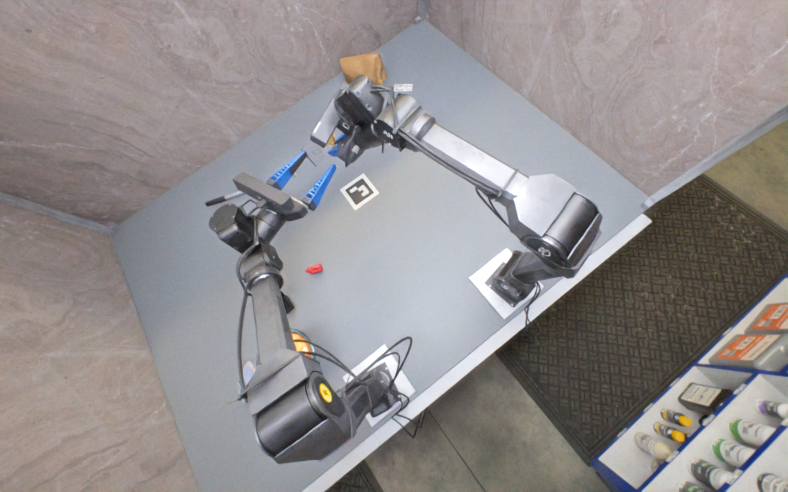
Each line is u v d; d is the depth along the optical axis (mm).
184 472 727
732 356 1138
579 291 1487
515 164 889
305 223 926
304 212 612
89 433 616
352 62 1002
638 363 1355
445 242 842
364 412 487
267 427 342
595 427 1301
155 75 781
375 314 805
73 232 901
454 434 1373
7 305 638
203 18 753
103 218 982
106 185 911
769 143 1595
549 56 789
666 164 709
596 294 1471
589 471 1261
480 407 1392
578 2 646
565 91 815
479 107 973
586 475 1258
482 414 1382
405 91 1038
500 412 1375
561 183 377
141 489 631
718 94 546
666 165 710
